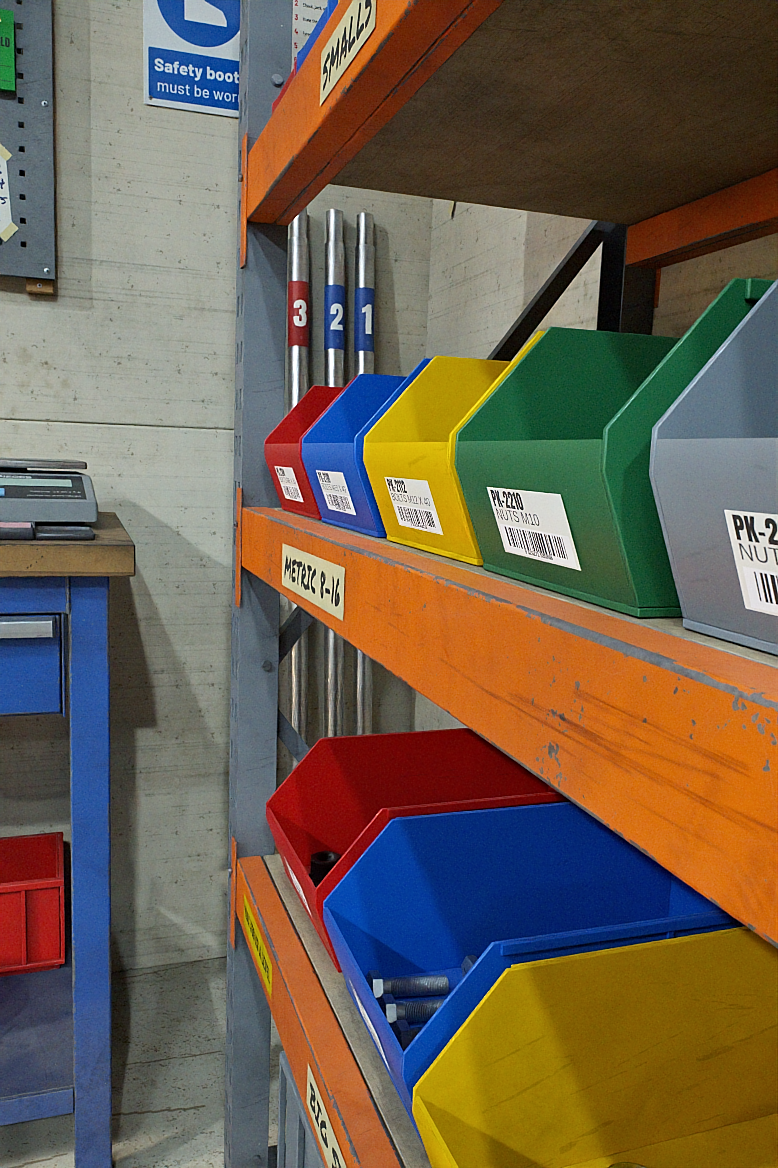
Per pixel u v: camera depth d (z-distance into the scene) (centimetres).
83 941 121.2
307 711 175.1
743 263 96.3
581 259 109.1
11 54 147.6
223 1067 155.4
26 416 162.2
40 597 113.2
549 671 34.7
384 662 53.3
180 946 185.6
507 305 148.8
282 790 99.4
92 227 161.2
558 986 57.3
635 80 67.8
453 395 64.7
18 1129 139.6
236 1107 108.9
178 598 175.4
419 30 51.0
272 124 81.5
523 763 36.8
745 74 66.0
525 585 43.9
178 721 178.8
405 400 63.5
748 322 32.2
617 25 59.4
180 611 175.8
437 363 63.9
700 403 32.0
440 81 69.2
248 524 94.7
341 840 102.6
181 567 174.7
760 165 85.5
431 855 80.0
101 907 121.3
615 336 49.5
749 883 24.4
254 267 95.6
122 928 181.2
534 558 42.6
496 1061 56.6
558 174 90.4
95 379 165.0
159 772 179.1
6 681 113.4
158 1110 144.8
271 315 96.8
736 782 24.9
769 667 27.3
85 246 161.3
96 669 116.6
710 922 63.8
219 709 181.1
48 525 135.5
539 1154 58.7
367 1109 64.7
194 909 185.4
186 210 165.7
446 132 80.0
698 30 59.7
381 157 87.3
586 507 36.2
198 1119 143.1
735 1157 60.9
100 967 122.4
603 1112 60.0
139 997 174.4
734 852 25.0
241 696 101.8
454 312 169.5
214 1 161.8
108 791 119.4
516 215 145.5
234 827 105.1
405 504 58.3
